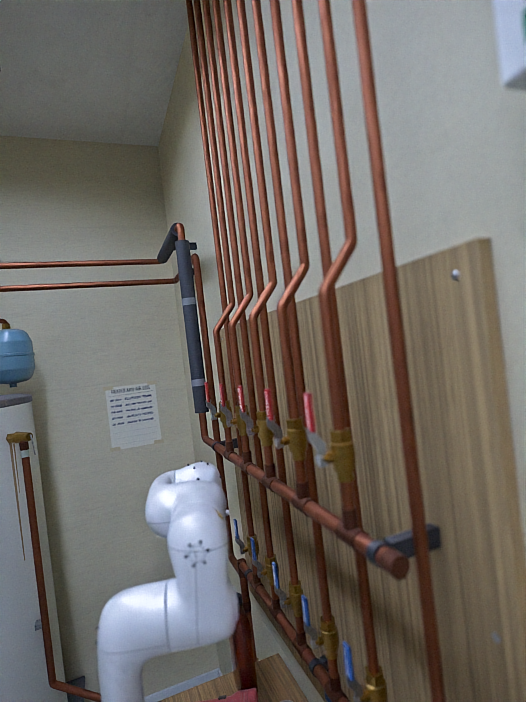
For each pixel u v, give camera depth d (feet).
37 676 4.320
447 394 1.472
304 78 1.896
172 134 5.412
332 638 2.287
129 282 5.230
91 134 5.934
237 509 4.480
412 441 1.508
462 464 1.444
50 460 5.782
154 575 6.221
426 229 1.556
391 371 1.744
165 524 2.044
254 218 2.696
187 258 4.017
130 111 5.507
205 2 3.079
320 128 2.149
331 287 1.658
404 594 1.830
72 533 5.848
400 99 1.606
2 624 4.062
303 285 2.513
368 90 1.500
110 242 6.165
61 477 5.823
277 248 2.799
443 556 1.580
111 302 6.140
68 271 5.948
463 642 1.533
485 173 1.305
